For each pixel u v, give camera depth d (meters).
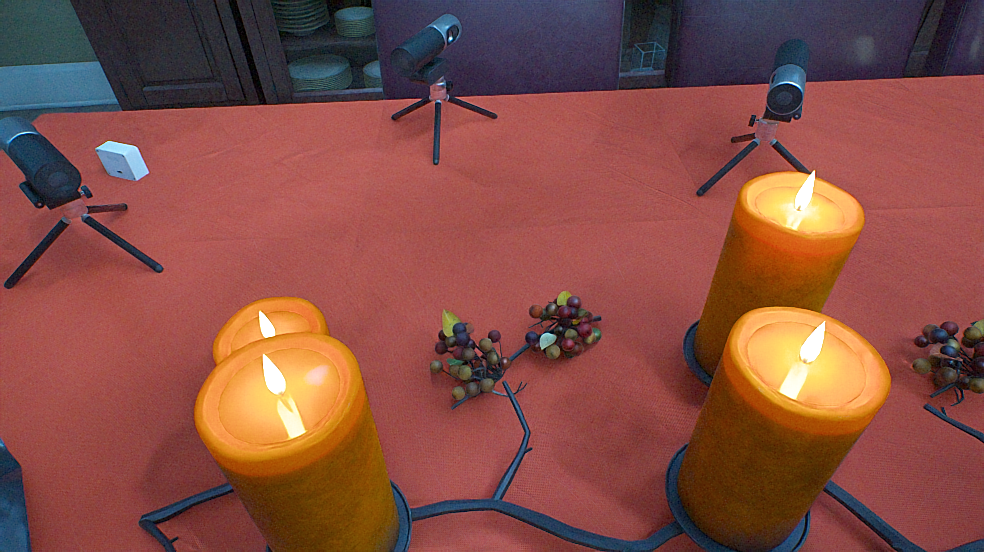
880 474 0.434
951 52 1.001
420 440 0.465
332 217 0.693
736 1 0.944
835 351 0.304
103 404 0.498
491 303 0.579
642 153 0.787
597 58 0.980
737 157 0.698
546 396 0.494
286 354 0.296
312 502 0.278
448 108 0.899
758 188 0.399
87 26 2.198
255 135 0.849
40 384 0.515
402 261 0.630
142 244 0.662
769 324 0.319
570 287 0.594
